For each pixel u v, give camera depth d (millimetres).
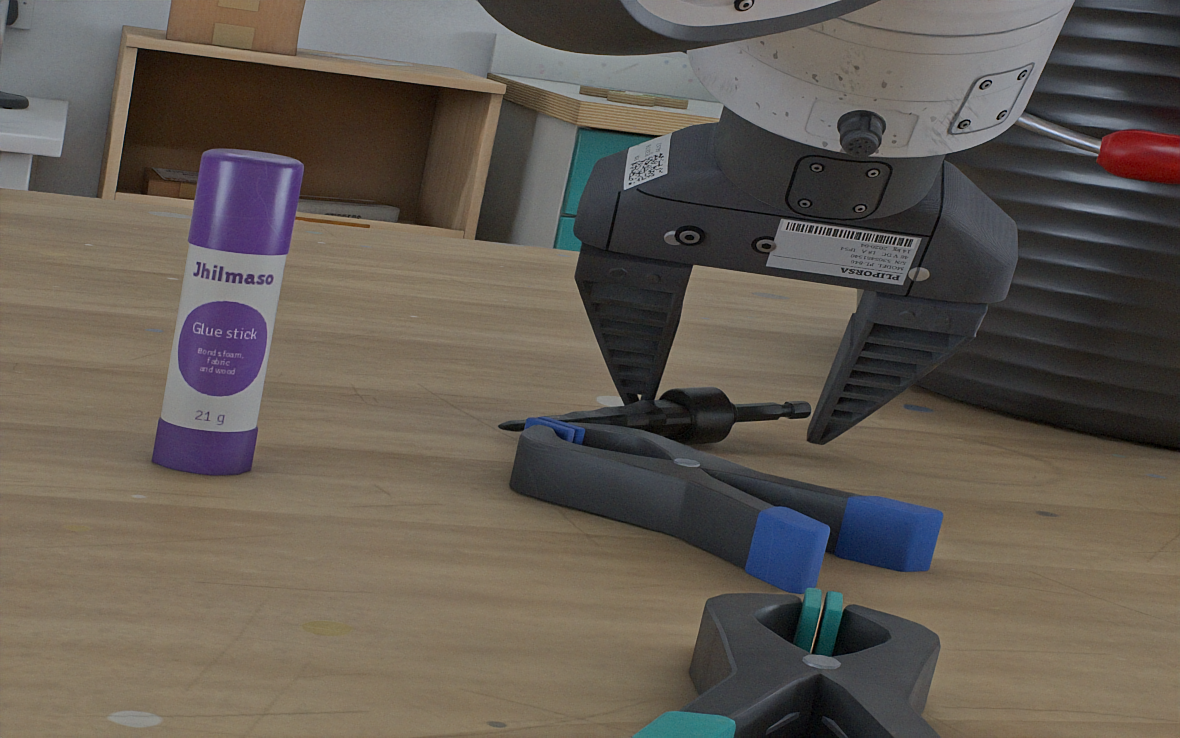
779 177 553
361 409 655
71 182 3070
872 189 552
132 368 670
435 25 3114
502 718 387
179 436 541
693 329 935
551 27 429
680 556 525
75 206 1074
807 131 519
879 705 373
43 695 366
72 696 368
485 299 940
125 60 2613
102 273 861
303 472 560
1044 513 639
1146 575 575
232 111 3061
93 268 871
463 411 674
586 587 485
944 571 548
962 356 813
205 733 359
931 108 509
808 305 1082
